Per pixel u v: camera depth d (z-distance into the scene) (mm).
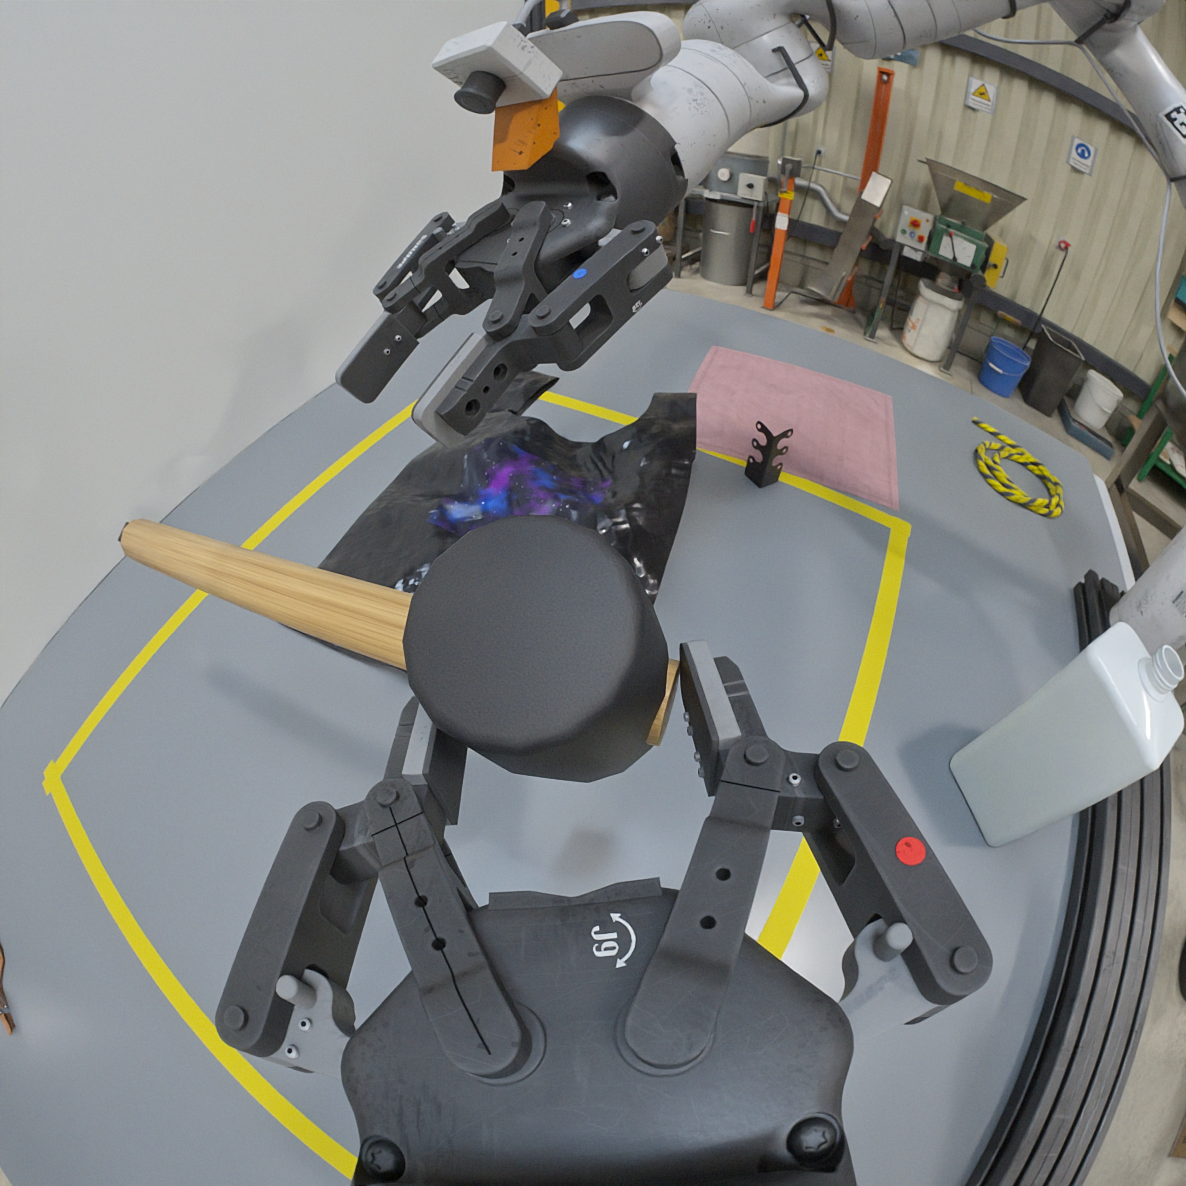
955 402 708
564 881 315
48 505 377
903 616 442
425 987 62
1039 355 2245
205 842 311
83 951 226
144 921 260
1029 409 2395
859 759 94
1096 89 887
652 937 72
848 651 420
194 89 265
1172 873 775
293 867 86
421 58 475
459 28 476
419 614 108
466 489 538
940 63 1470
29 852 265
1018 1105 153
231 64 277
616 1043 57
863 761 93
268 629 438
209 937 265
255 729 376
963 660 410
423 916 73
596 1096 51
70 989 198
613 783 357
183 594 465
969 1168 136
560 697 96
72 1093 130
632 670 97
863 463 581
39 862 263
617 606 100
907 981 60
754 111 183
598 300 159
